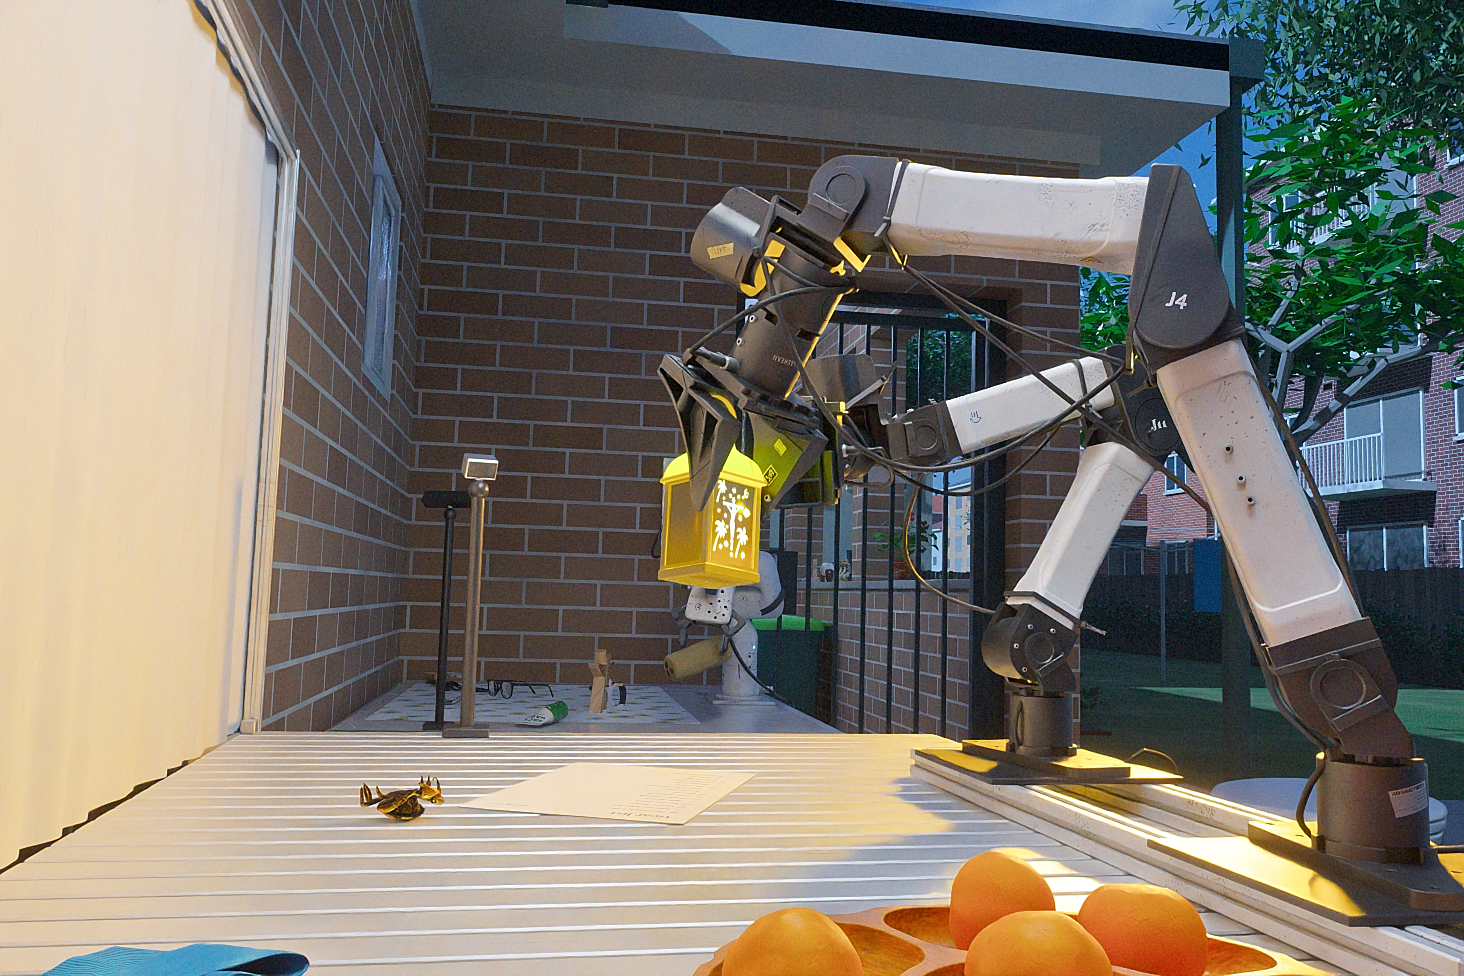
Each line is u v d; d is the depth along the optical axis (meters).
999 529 4.209
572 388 3.869
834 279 0.881
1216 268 0.761
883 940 0.578
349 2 2.368
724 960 0.484
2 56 0.725
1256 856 0.762
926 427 1.144
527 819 0.998
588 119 3.962
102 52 0.909
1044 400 1.191
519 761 1.330
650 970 0.610
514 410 3.831
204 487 1.294
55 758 0.871
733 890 0.779
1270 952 0.561
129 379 1.024
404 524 3.682
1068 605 1.169
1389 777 0.710
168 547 1.157
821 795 1.161
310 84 2.039
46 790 0.862
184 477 1.181
